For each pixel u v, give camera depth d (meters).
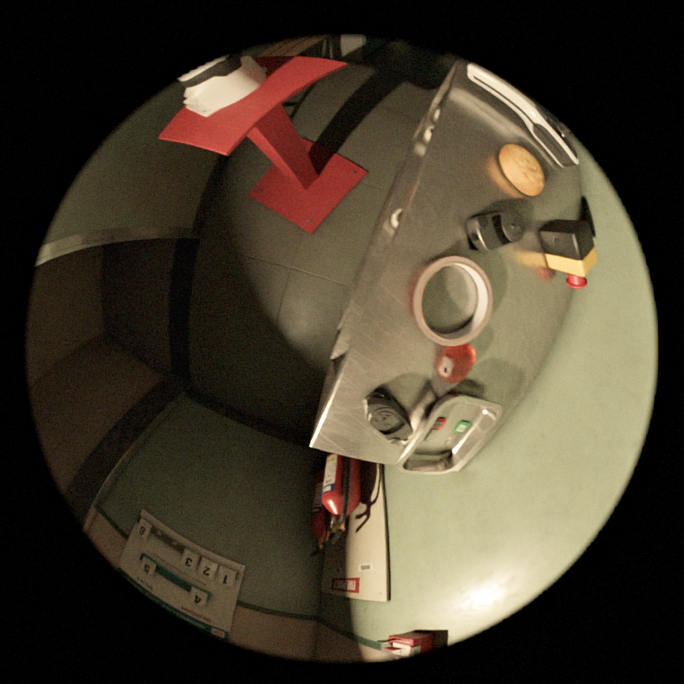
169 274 0.989
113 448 0.520
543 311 0.181
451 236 0.165
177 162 0.394
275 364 1.209
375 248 0.415
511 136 0.078
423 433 0.230
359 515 0.601
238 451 1.118
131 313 1.119
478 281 0.172
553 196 0.104
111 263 0.908
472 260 0.172
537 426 0.191
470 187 0.137
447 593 0.115
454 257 0.157
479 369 0.223
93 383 0.744
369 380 0.237
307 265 0.967
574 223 0.082
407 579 0.221
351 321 0.488
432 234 0.167
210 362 1.242
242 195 0.803
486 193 0.136
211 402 1.367
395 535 0.376
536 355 0.208
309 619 0.257
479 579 0.097
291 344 1.149
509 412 0.252
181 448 0.913
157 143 0.206
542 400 0.199
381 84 0.389
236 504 0.792
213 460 0.970
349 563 0.445
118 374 1.018
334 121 0.592
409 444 0.267
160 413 0.960
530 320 0.190
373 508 0.542
